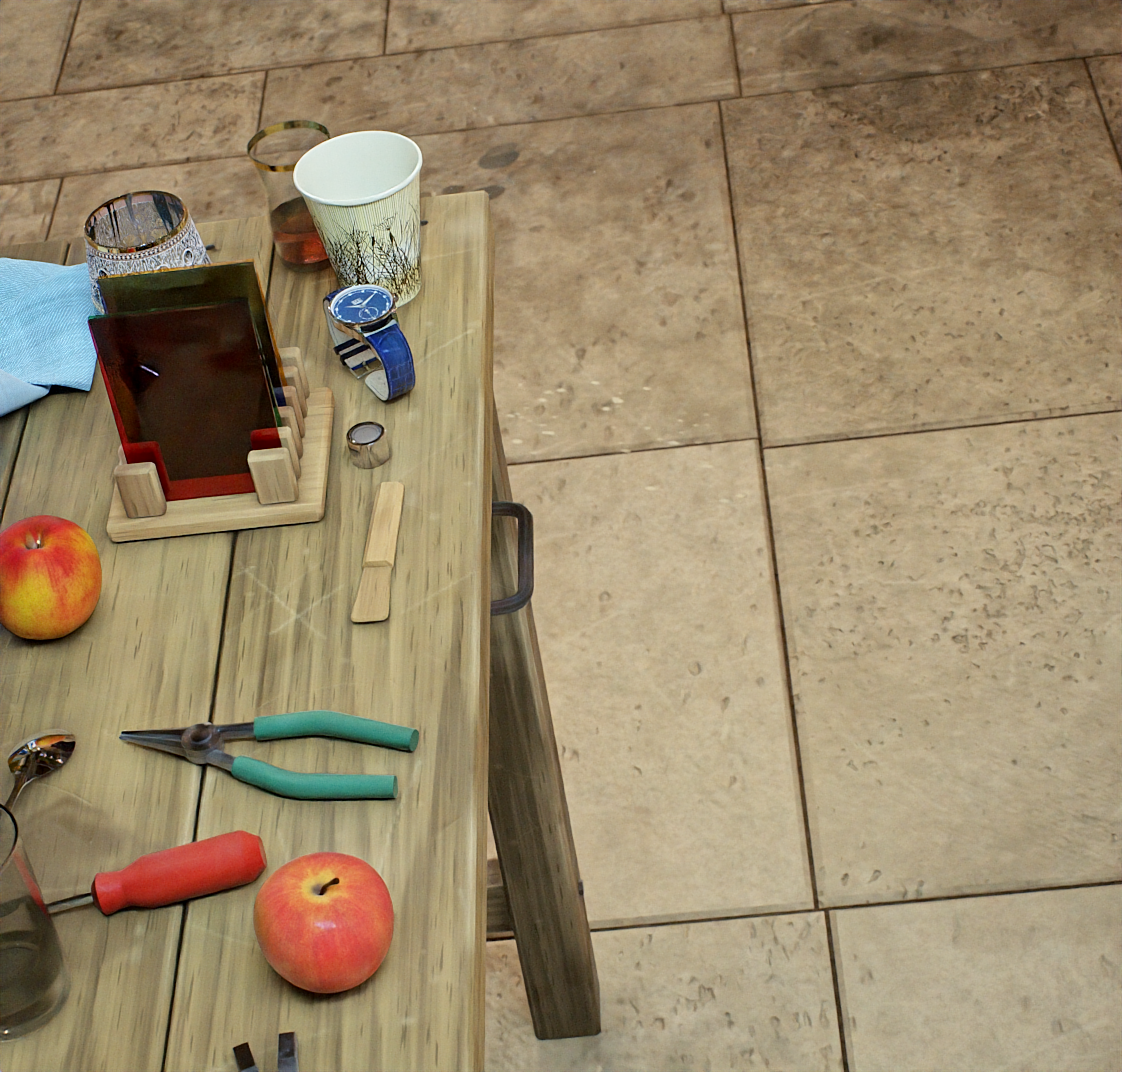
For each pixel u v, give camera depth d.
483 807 1.303
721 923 2.308
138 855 1.276
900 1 3.572
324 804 1.286
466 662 1.355
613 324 3.056
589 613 2.657
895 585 2.627
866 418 2.850
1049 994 2.194
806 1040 2.191
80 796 1.315
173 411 1.516
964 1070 2.144
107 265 1.545
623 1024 2.231
